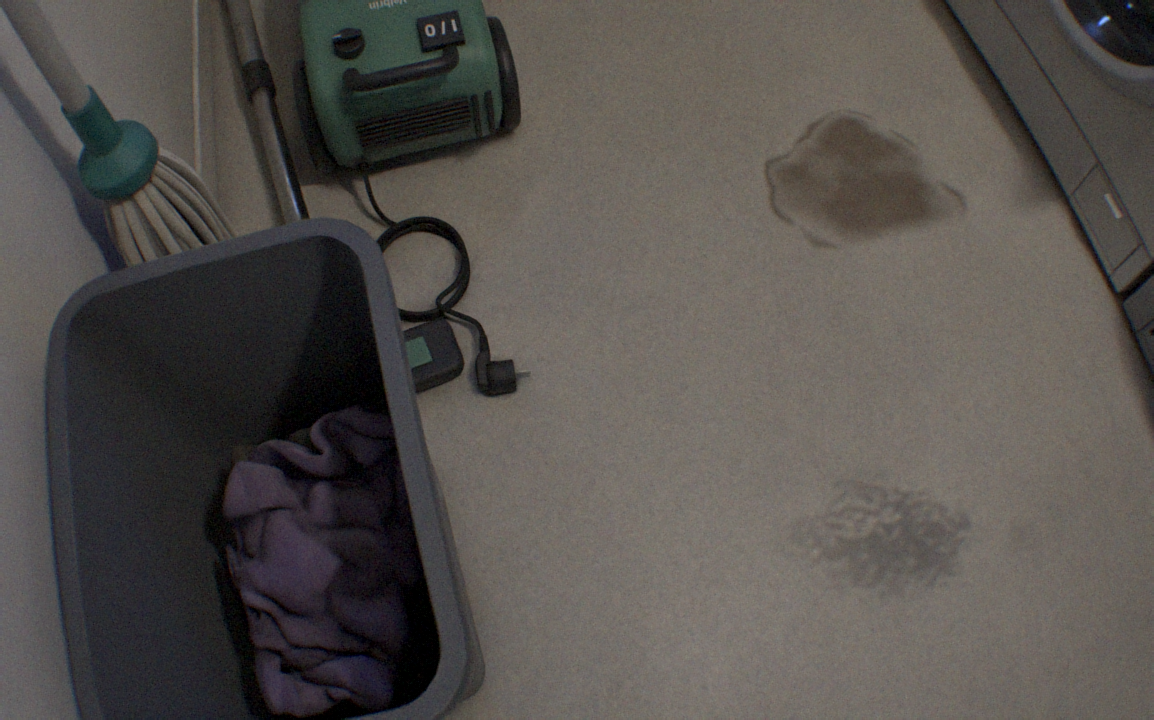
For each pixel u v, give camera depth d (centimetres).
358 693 57.7
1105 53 91.0
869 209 113.2
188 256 52.5
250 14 120.9
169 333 58.1
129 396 58.5
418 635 66.4
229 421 72.9
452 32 97.9
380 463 61.0
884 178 115.4
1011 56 117.0
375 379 73.2
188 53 113.5
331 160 108.3
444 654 42.9
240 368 65.4
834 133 118.5
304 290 58.3
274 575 57.1
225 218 77.7
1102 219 106.4
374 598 60.8
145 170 61.4
